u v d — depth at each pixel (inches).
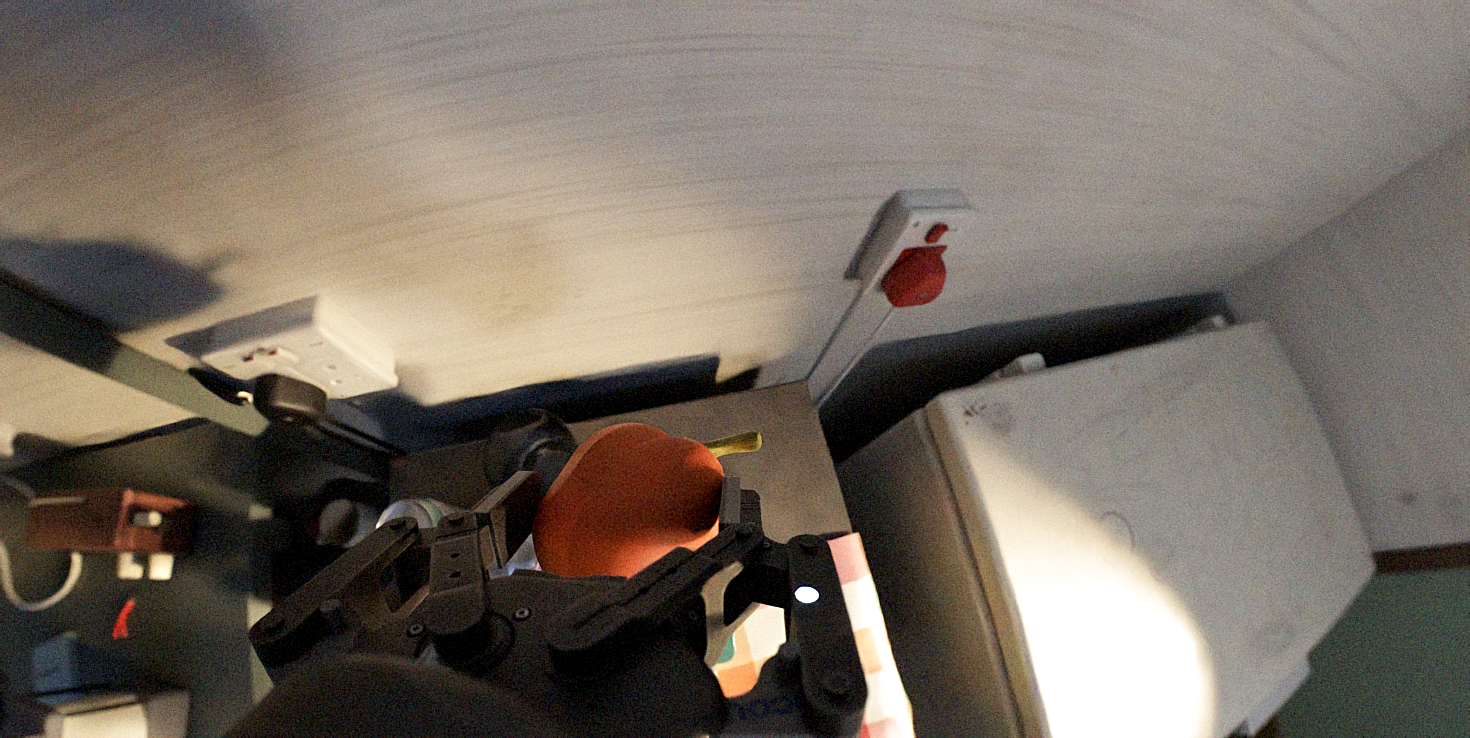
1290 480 23.01
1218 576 19.80
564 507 6.08
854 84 9.88
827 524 18.73
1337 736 25.46
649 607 3.46
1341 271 23.75
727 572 4.32
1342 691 25.75
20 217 4.90
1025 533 19.58
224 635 11.53
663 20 7.53
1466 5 6.28
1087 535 19.88
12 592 9.51
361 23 5.72
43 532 8.60
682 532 6.01
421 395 18.85
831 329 23.50
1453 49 8.15
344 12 5.44
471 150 8.99
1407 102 11.36
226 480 13.49
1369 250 21.40
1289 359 29.17
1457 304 16.27
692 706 2.79
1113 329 38.34
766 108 10.12
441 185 9.56
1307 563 20.80
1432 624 19.19
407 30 6.16
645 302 17.00
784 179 12.62
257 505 13.64
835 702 2.77
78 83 3.94
